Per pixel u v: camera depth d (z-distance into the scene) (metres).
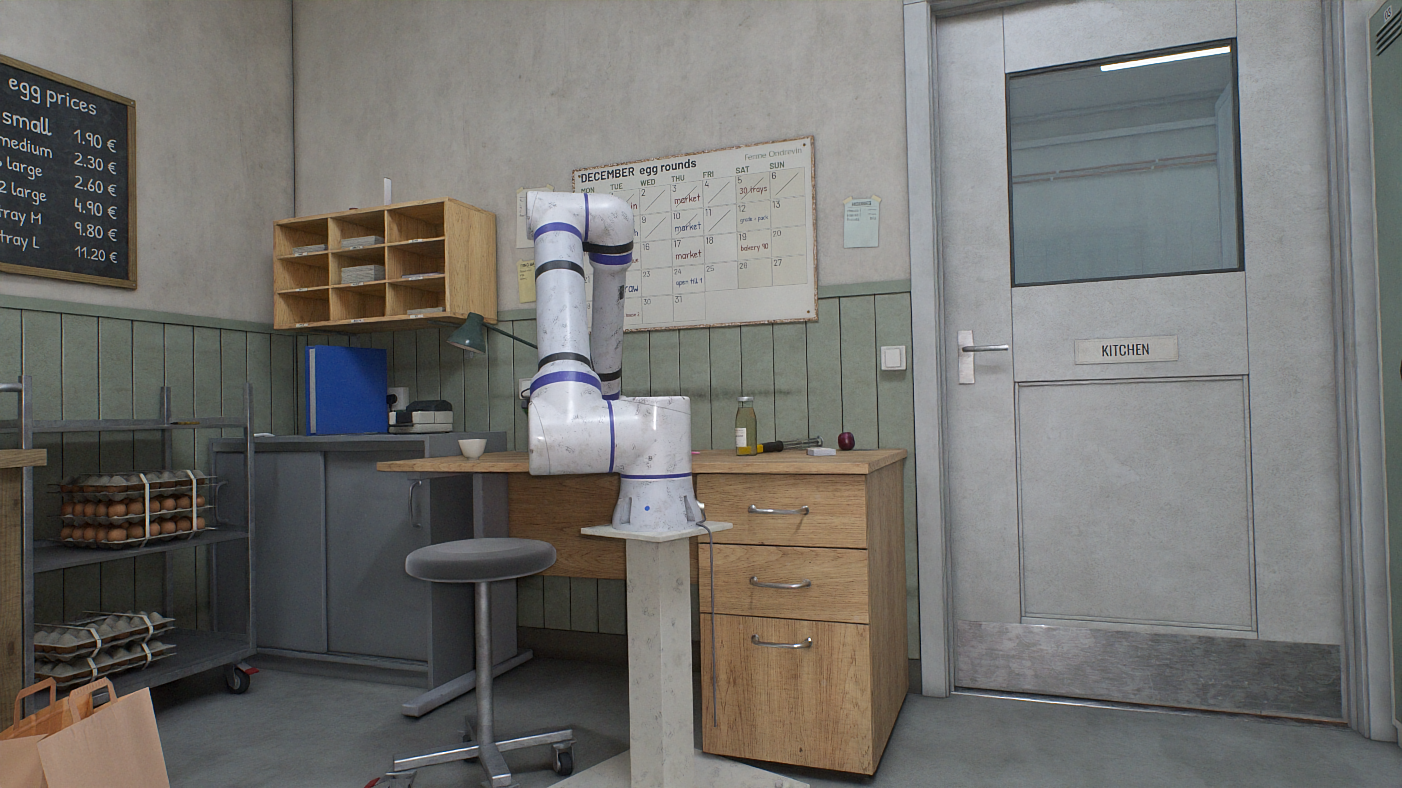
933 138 2.459
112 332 2.671
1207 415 2.274
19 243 2.419
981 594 2.470
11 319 2.403
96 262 2.620
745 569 1.957
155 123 2.825
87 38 2.624
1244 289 2.236
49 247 2.494
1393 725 2.034
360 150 3.242
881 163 2.514
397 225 2.896
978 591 2.473
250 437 2.642
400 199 3.170
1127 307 2.337
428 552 1.835
